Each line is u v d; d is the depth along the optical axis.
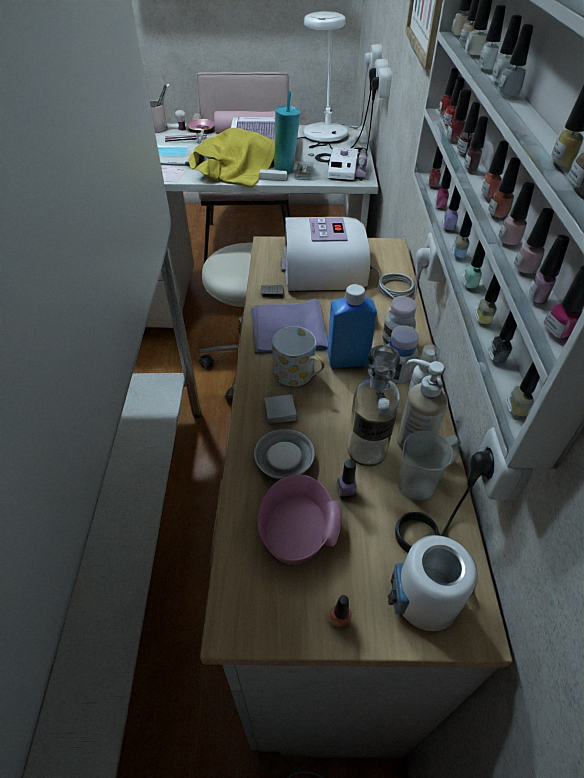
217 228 3.025
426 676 0.731
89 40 0.846
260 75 2.501
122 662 1.221
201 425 2.009
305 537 0.763
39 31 0.671
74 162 0.782
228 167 1.810
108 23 0.940
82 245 0.811
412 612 0.651
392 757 1.274
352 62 2.667
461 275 0.814
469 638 0.671
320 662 0.657
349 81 2.733
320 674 0.727
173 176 1.798
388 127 1.721
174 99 2.804
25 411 0.627
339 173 1.771
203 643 0.663
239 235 2.974
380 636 0.671
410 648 0.662
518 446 0.550
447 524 0.774
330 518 0.739
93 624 1.279
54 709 1.152
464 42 0.804
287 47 2.621
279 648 0.660
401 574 0.660
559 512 0.574
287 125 1.688
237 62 2.672
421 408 0.786
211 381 2.172
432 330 1.127
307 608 0.695
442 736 1.006
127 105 1.053
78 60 0.800
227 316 2.468
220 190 1.778
